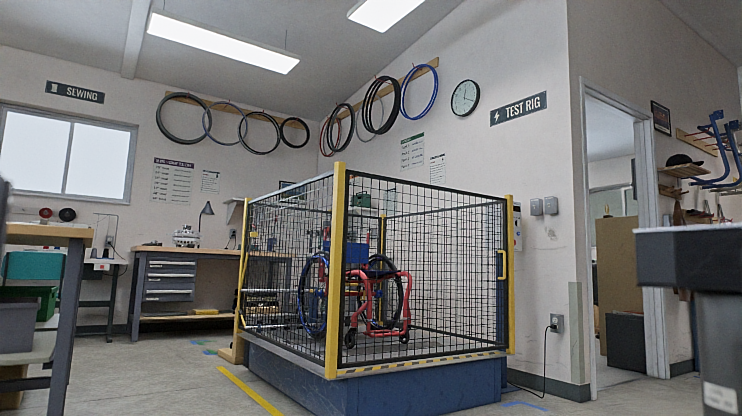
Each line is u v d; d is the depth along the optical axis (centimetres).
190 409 216.3
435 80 378.8
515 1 321.2
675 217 336.9
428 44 405.1
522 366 282.9
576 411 232.6
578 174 271.5
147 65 444.3
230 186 512.3
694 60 413.3
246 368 306.6
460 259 340.6
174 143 481.0
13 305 145.0
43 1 350.1
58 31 386.9
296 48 426.0
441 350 259.2
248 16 377.9
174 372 288.5
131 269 444.8
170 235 469.4
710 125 352.8
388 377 203.8
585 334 258.2
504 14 329.0
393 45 427.2
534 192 289.6
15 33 387.0
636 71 335.7
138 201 454.7
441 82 383.3
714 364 72.6
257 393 247.4
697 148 394.5
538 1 303.4
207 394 242.3
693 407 245.7
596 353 409.4
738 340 69.6
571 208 265.8
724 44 444.9
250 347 303.4
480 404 237.0
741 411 68.3
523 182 297.9
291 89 502.8
